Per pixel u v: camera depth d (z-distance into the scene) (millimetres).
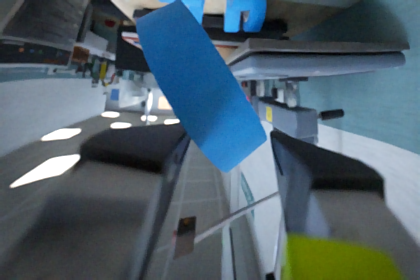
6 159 3359
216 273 1496
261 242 993
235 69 411
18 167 3064
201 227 1857
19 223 2119
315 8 617
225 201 2285
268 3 580
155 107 8521
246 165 1536
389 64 344
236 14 392
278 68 286
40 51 1191
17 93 1630
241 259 1037
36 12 1137
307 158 58
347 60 321
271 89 1032
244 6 289
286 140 81
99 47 2014
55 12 1313
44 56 1231
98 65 3126
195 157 3830
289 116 441
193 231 478
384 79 440
